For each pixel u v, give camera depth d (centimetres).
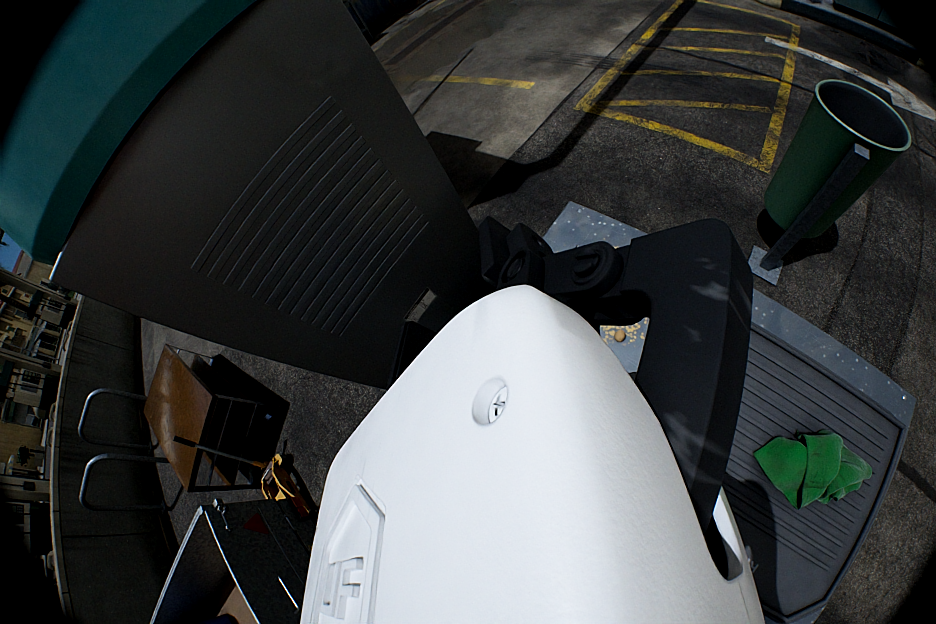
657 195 135.6
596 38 201.9
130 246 21.8
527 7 266.4
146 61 13.7
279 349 44.9
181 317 29.9
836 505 26.6
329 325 50.7
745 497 33.0
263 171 30.0
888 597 39.9
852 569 53.4
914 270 73.9
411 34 335.6
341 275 48.0
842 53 119.3
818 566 24.4
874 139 51.4
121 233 20.5
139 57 13.0
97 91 11.9
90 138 13.2
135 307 24.6
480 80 222.6
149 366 273.5
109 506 137.7
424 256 61.3
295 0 21.2
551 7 250.5
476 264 77.5
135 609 101.8
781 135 121.3
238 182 28.6
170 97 18.3
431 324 76.0
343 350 56.9
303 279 42.3
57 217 13.8
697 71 156.3
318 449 148.3
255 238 33.5
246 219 31.4
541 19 242.9
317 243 41.6
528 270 6.8
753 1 169.3
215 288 32.3
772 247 97.9
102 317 293.8
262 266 36.1
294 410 163.0
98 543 115.3
